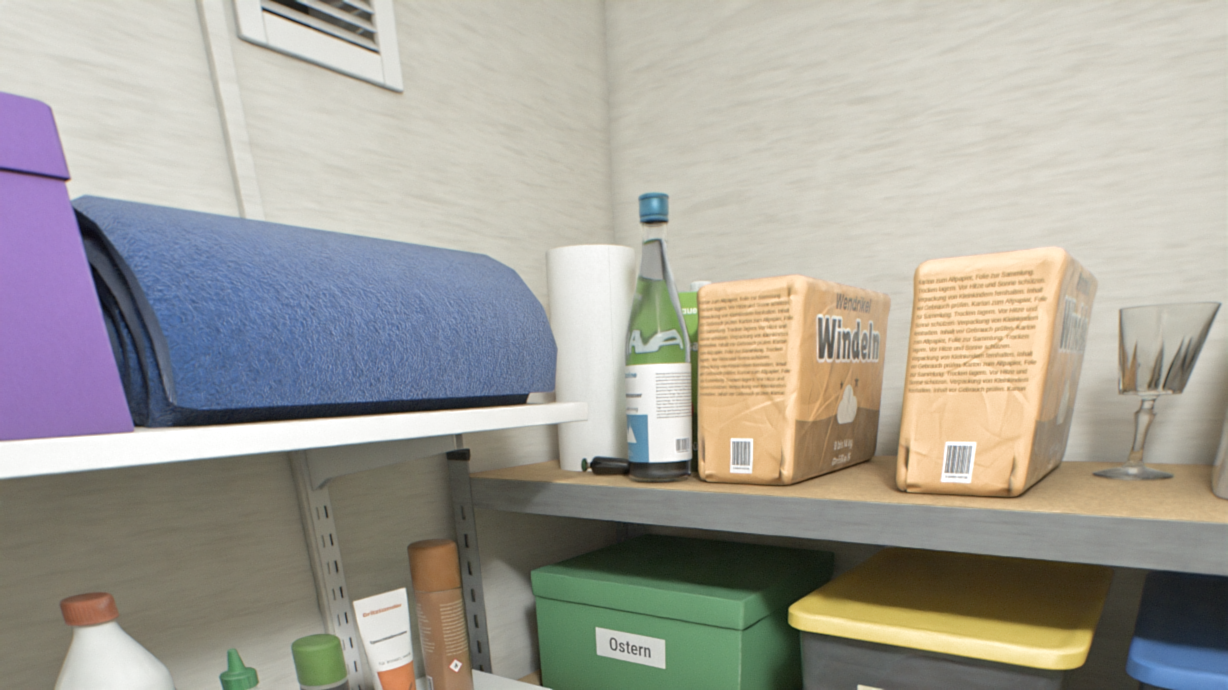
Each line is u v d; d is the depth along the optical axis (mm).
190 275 475
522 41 974
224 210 724
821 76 960
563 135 1064
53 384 426
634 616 964
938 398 672
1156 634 696
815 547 1180
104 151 639
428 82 875
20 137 392
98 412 446
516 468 1044
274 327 516
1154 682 619
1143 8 777
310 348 538
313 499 844
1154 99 796
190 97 683
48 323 419
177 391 481
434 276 641
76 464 432
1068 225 871
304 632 882
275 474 816
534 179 1036
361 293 572
